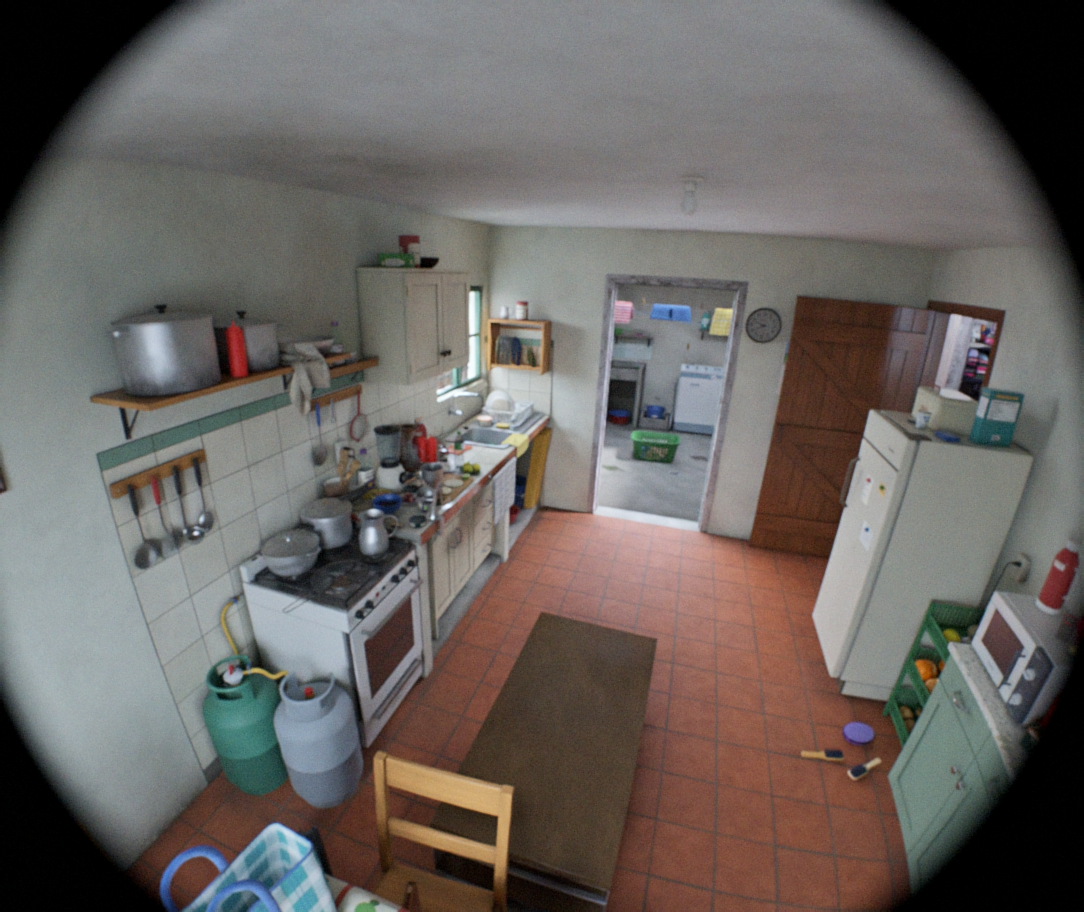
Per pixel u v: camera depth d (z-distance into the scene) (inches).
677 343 287.20
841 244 132.67
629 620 127.52
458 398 157.07
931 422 89.19
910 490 85.65
